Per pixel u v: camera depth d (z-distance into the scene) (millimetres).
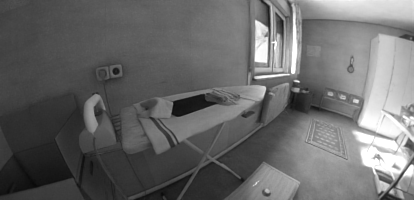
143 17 538
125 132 346
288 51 2109
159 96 739
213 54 910
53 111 332
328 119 1921
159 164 864
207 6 751
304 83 2871
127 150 281
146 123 403
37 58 243
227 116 477
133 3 476
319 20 1990
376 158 582
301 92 2366
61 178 356
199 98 670
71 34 335
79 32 359
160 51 664
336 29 1702
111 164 619
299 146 1338
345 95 1875
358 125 1441
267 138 1615
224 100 589
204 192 905
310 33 2331
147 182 830
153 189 870
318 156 1079
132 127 378
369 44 1089
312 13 1841
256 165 1166
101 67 459
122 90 588
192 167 1114
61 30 293
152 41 616
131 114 478
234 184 969
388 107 756
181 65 775
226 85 1093
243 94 752
